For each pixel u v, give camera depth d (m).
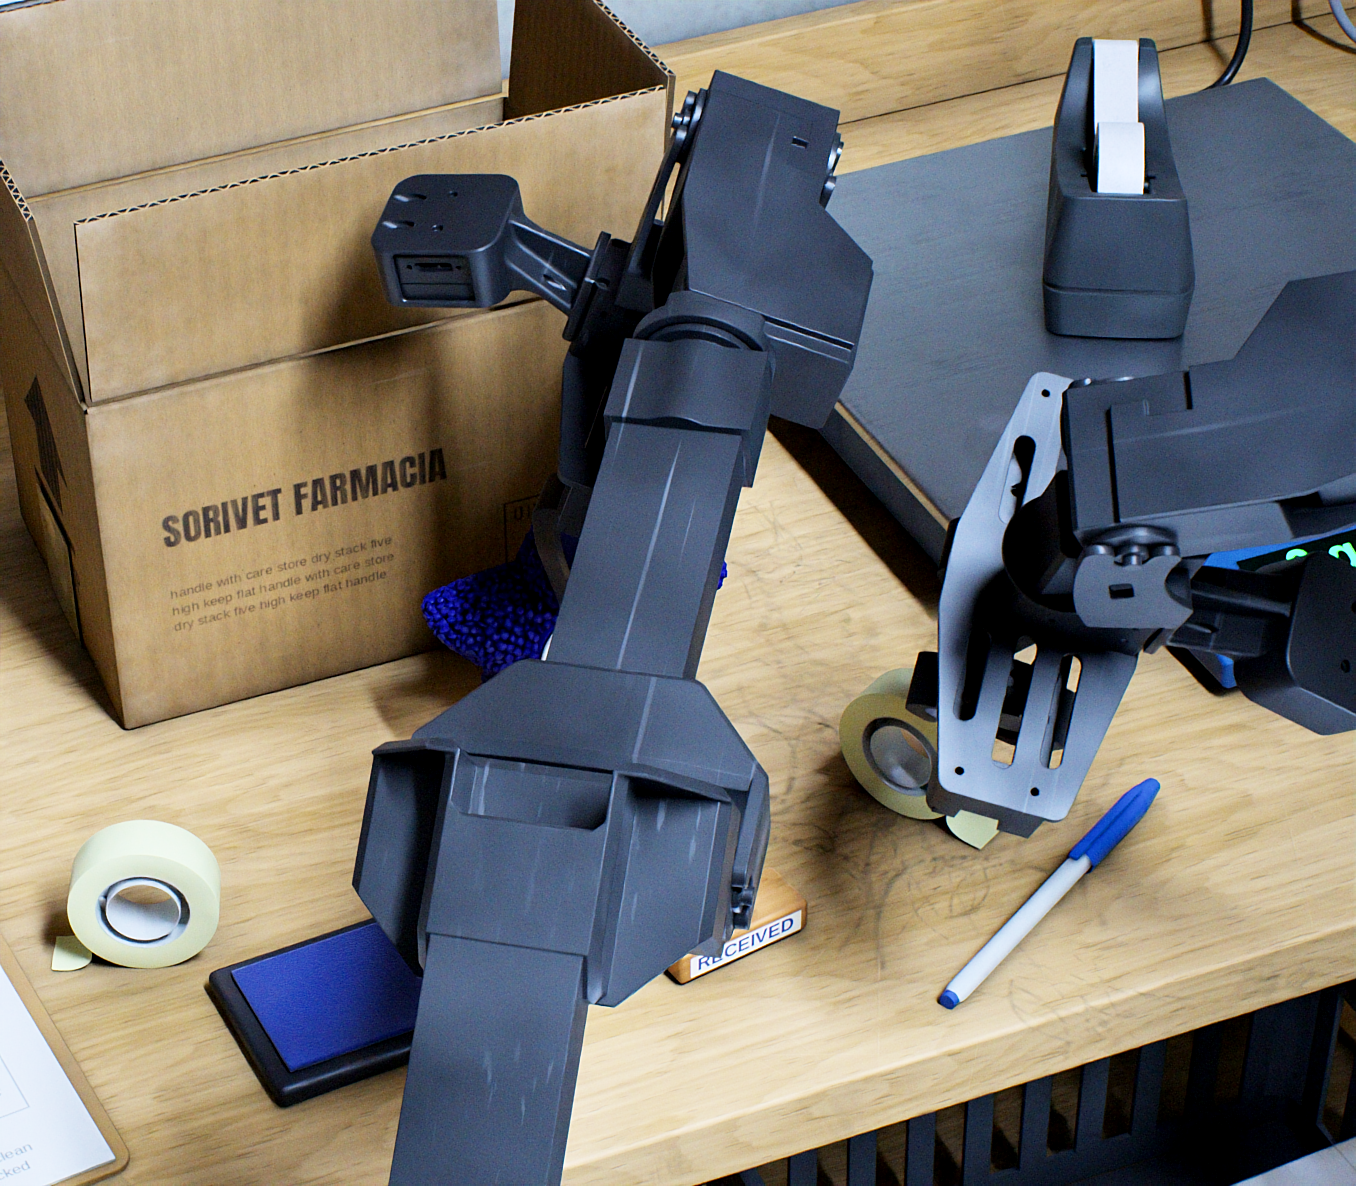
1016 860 1.183
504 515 1.283
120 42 1.301
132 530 1.227
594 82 1.272
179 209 1.147
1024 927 1.144
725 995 1.136
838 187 1.488
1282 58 1.679
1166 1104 1.977
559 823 0.838
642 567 0.938
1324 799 1.198
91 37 1.296
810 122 1.048
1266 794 1.203
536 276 1.115
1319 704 0.988
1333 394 0.891
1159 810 1.200
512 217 1.115
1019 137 1.515
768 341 0.992
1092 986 1.126
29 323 1.260
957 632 1.021
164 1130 1.101
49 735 1.283
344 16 1.327
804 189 1.029
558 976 0.806
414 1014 1.122
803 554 1.348
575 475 1.091
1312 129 1.503
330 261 1.185
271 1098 1.110
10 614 1.352
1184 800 1.204
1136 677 1.266
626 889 0.827
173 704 1.281
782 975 1.142
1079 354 1.358
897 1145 1.966
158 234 1.150
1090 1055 1.134
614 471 0.964
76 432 1.215
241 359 1.200
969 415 1.326
